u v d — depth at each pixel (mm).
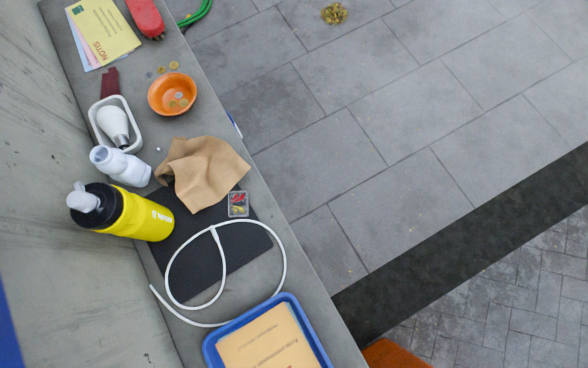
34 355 286
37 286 329
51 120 531
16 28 585
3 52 501
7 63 495
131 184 560
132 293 489
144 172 570
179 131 635
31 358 282
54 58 678
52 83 606
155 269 559
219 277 547
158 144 628
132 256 549
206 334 526
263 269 553
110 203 388
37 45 632
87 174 550
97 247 465
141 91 665
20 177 389
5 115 425
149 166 594
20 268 321
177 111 612
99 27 709
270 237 568
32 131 463
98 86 672
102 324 390
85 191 394
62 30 718
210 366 485
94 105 613
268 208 584
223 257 551
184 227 574
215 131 632
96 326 378
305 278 546
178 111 611
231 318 532
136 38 697
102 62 682
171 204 587
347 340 516
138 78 674
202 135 630
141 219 451
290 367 501
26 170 407
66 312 347
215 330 500
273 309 527
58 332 323
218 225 562
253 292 543
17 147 414
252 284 546
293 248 561
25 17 647
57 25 723
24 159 414
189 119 642
